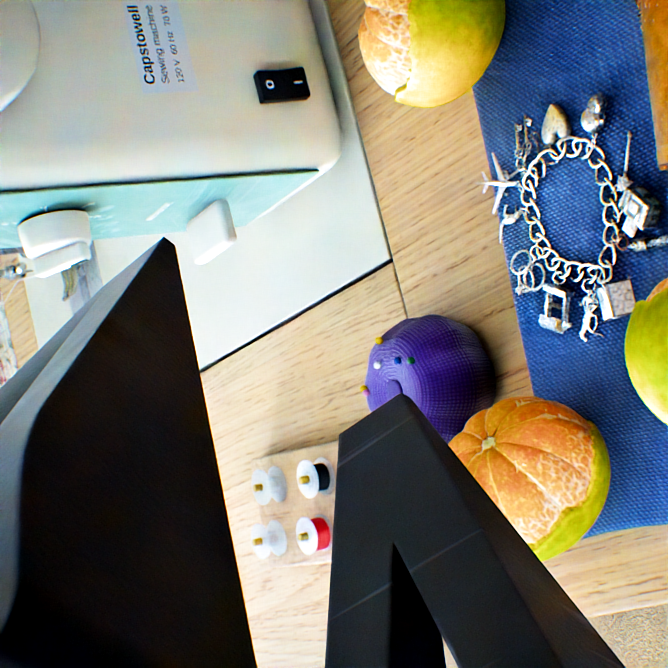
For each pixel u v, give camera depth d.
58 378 0.113
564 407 0.654
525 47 0.676
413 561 0.161
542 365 0.692
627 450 0.652
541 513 0.626
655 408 0.550
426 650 0.162
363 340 0.812
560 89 0.661
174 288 0.147
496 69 0.695
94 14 0.736
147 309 0.136
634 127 0.626
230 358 0.936
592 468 0.635
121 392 0.118
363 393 0.739
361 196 0.798
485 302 0.723
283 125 0.773
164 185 0.747
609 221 0.642
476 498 0.162
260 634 0.944
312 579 0.885
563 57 0.657
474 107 0.713
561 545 0.635
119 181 0.733
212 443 0.124
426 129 0.745
